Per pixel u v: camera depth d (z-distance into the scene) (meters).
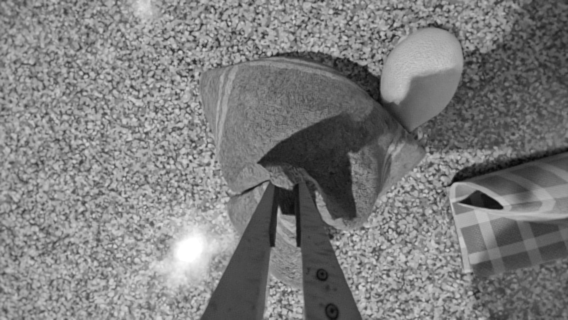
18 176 0.212
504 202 0.146
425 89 0.144
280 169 0.088
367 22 0.194
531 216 0.168
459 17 0.190
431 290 0.195
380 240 0.197
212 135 0.202
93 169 0.208
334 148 0.136
